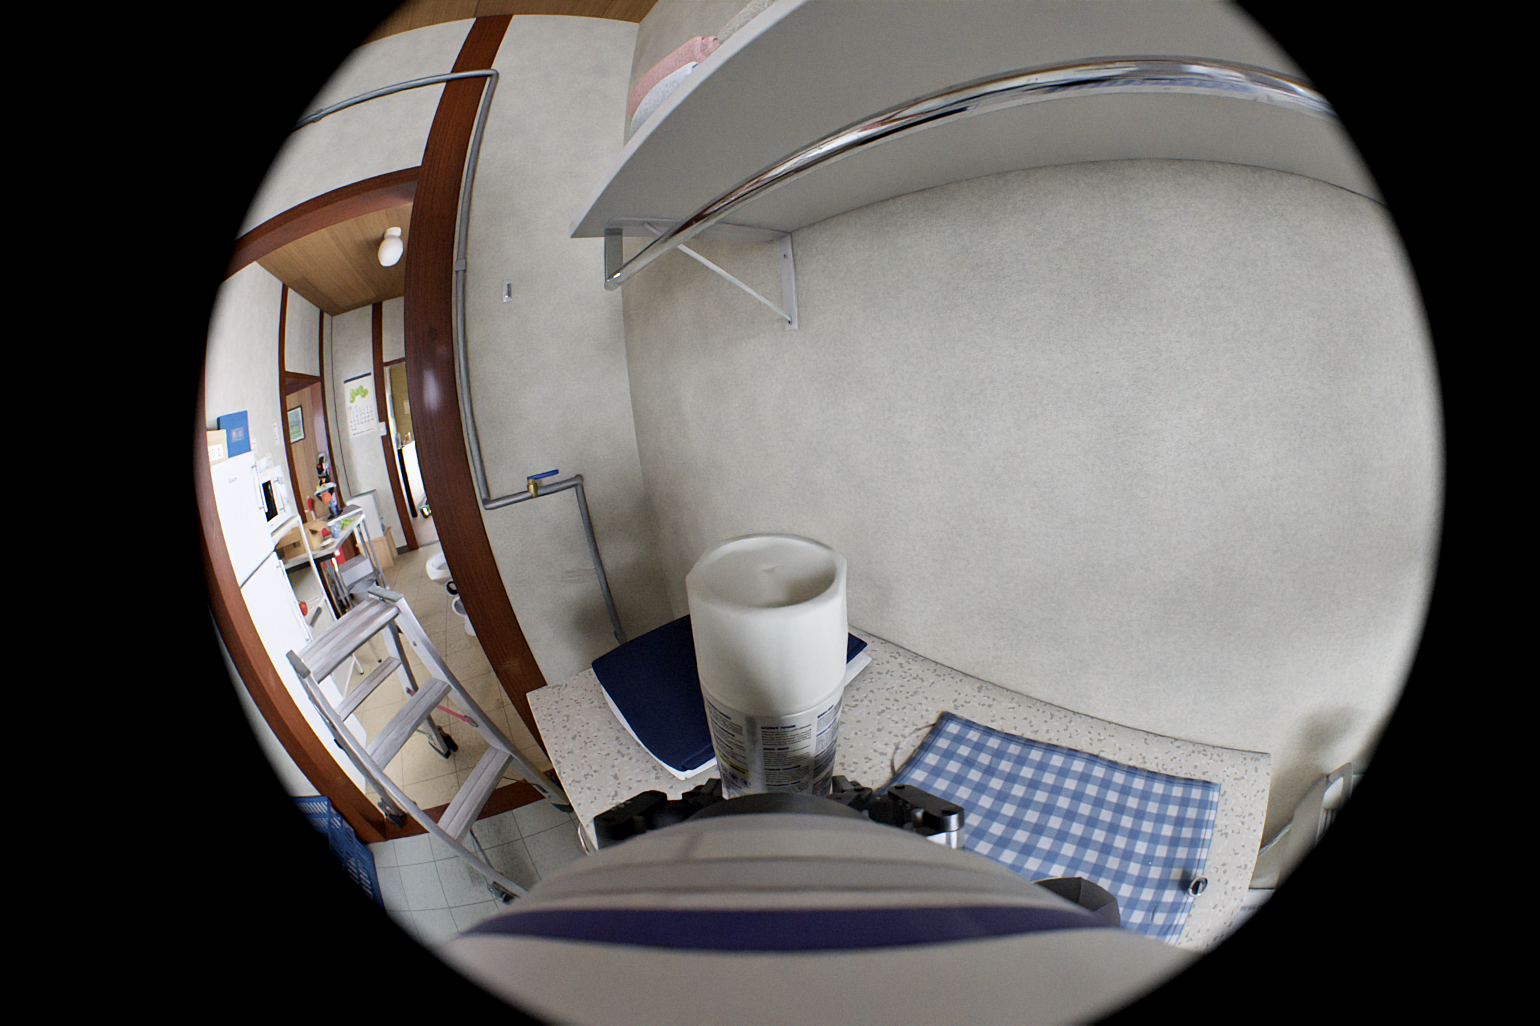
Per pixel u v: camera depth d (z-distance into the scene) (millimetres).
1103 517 317
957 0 91
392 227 1203
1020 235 309
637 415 994
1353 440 118
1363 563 107
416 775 677
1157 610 285
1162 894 101
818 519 590
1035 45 112
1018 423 361
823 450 552
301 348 1150
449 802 647
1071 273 288
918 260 389
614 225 356
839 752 363
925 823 117
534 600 865
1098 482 315
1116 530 309
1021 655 402
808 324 518
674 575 1062
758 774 160
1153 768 240
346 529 1257
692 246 668
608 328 934
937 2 95
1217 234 181
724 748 163
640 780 317
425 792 629
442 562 1704
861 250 433
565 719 386
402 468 3457
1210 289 203
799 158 175
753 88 173
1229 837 109
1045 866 187
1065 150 228
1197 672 251
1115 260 256
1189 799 180
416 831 444
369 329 2068
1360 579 108
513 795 800
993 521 401
